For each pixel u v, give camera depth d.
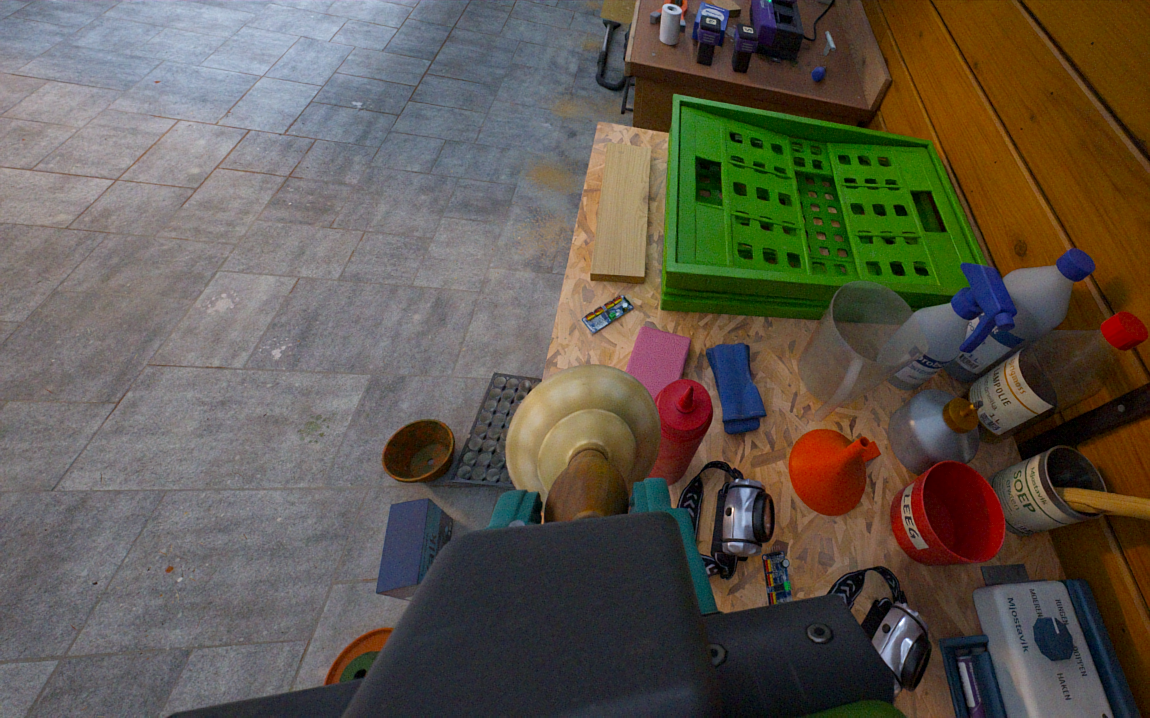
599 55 2.506
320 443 1.247
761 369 0.632
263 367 1.313
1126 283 0.554
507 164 1.957
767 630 0.079
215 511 1.118
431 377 1.409
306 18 2.147
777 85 1.169
